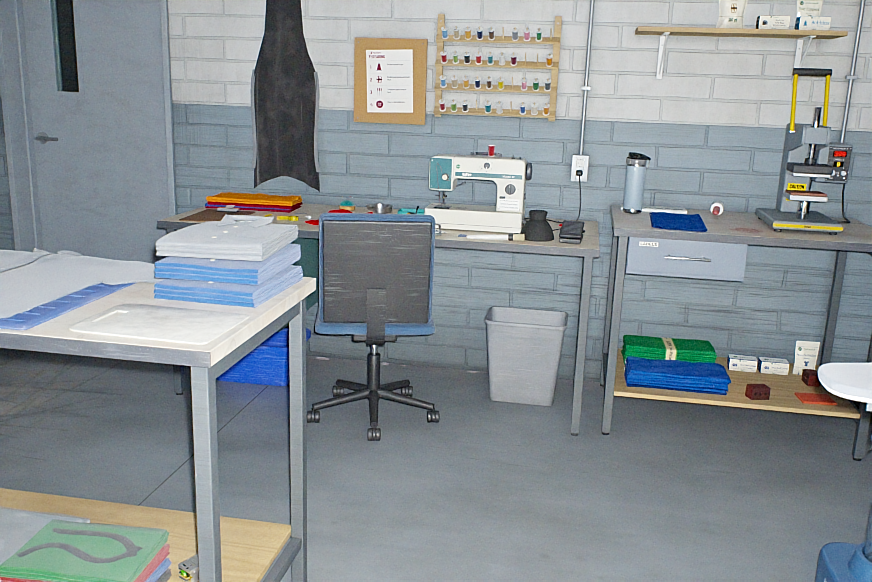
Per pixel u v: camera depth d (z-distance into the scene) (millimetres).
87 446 3126
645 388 3389
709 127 3631
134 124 4272
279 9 3785
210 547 1656
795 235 3118
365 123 3898
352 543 2533
